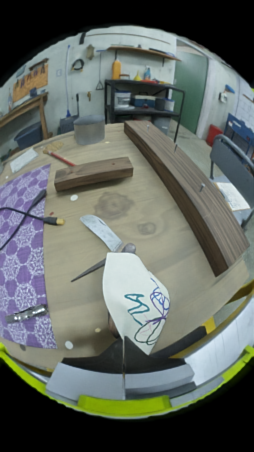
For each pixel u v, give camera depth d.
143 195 0.267
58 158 0.323
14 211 0.230
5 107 0.741
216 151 0.573
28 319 0.126
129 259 0.177
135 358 0.064
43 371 0.120
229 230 0.188
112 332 0.133
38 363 0.094
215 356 0.127
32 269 0.174
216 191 0.237
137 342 0.126
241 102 1.312
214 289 0.174
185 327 0.147
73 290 0.170
